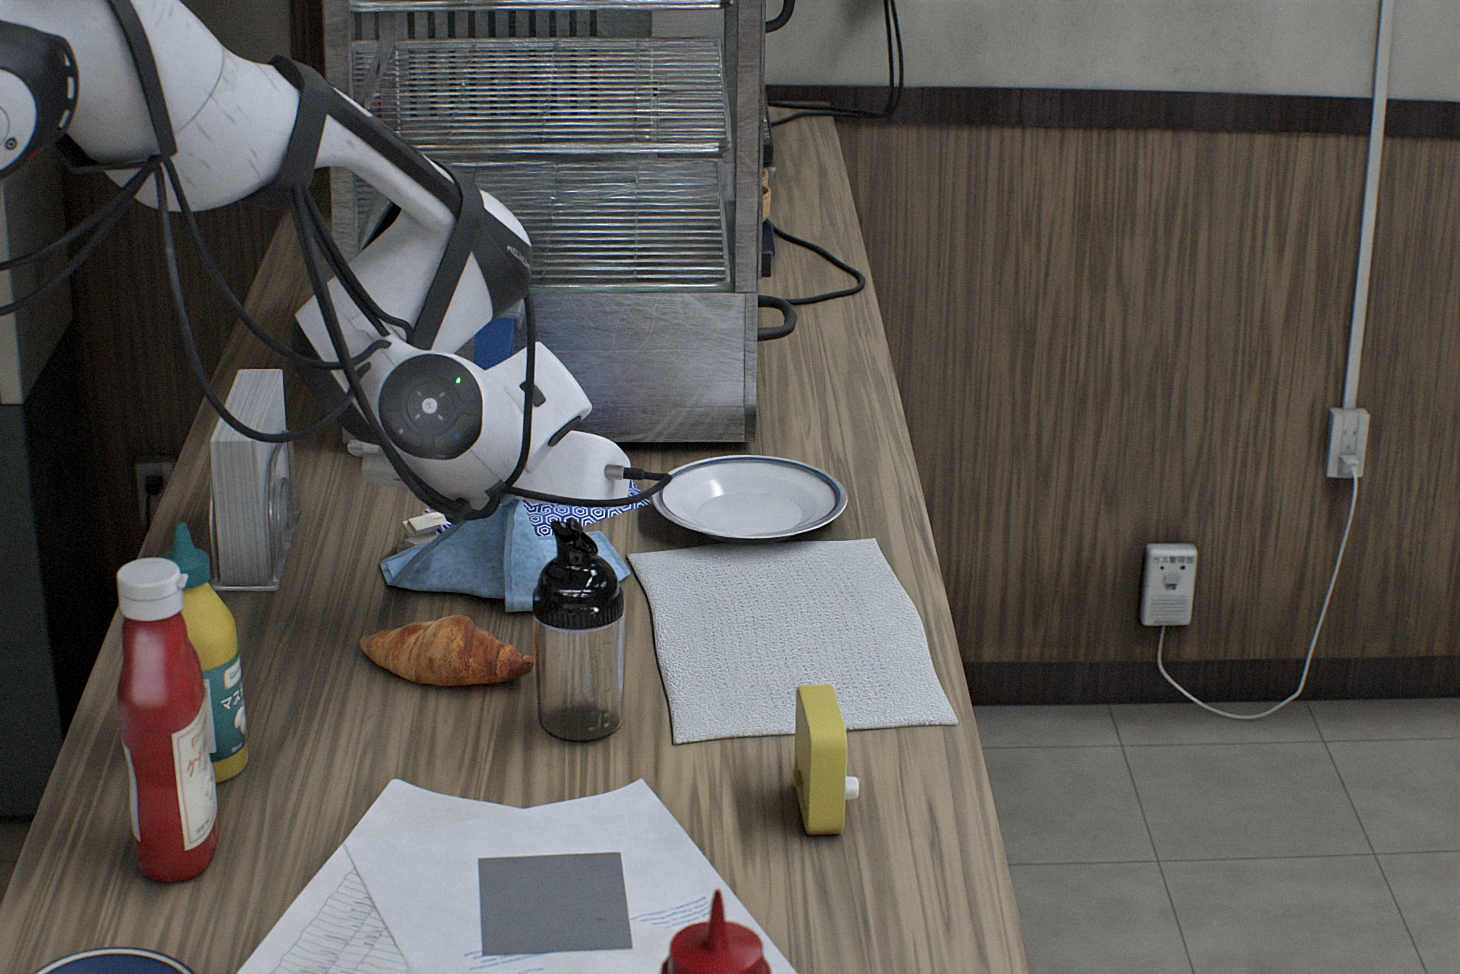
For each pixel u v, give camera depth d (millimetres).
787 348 2411
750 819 1643
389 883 1563
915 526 2053
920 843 1618
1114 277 3334
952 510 3474
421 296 1676
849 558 1991
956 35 3185
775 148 3015
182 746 1519
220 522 1907
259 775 1682
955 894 1564
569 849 1605
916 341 3365
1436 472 3473
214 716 1645
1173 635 3570
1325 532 3508
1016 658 3577
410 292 1675
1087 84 3218
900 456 2182
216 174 1531
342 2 1996
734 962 1196
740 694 1791
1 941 1491
